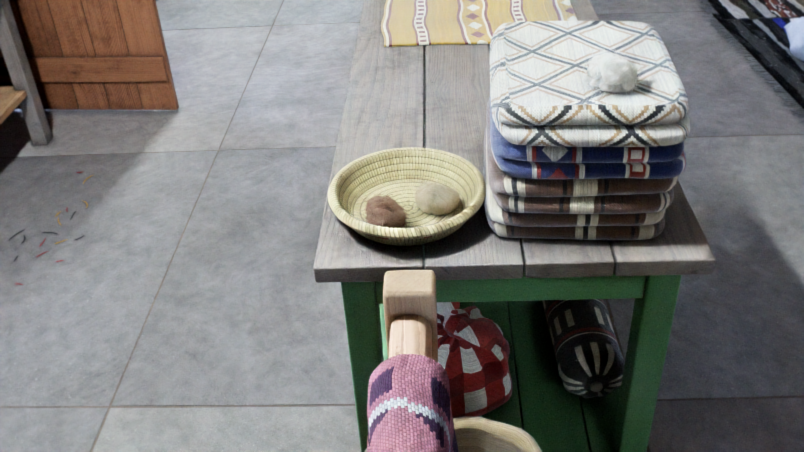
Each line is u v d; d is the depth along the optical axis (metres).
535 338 1.835
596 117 1.125
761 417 1.863
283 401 1.981
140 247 2.551
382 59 1.887
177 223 2.654
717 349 2.056
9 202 2.815
